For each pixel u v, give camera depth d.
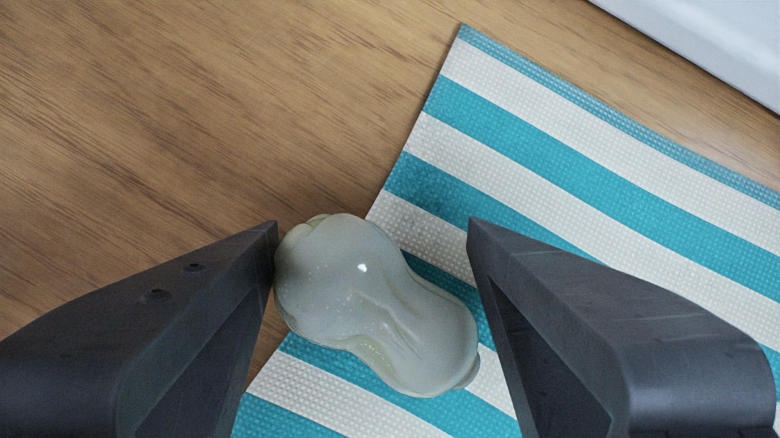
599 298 0.091
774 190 0.174
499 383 0.155
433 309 0.131
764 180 0.175
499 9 0.176
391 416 0.151
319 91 0.166
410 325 0.128
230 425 0.114
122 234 0.155
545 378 0.114
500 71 0.169
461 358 0.130
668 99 0.176
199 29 0.166
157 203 0.157
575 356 0.087
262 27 0.168
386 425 0.150
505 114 0.167
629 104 0.175
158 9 0.166
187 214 0.157
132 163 0.158
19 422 0.069
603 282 0.098
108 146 0.158
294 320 0.128
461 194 0.162
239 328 0.120
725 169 0.171
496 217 0.162
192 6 0.167
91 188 0.156
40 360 0.072
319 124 0.165
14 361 0.071
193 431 0.105
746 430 0.073
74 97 0.160
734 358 0.074
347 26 0.170
